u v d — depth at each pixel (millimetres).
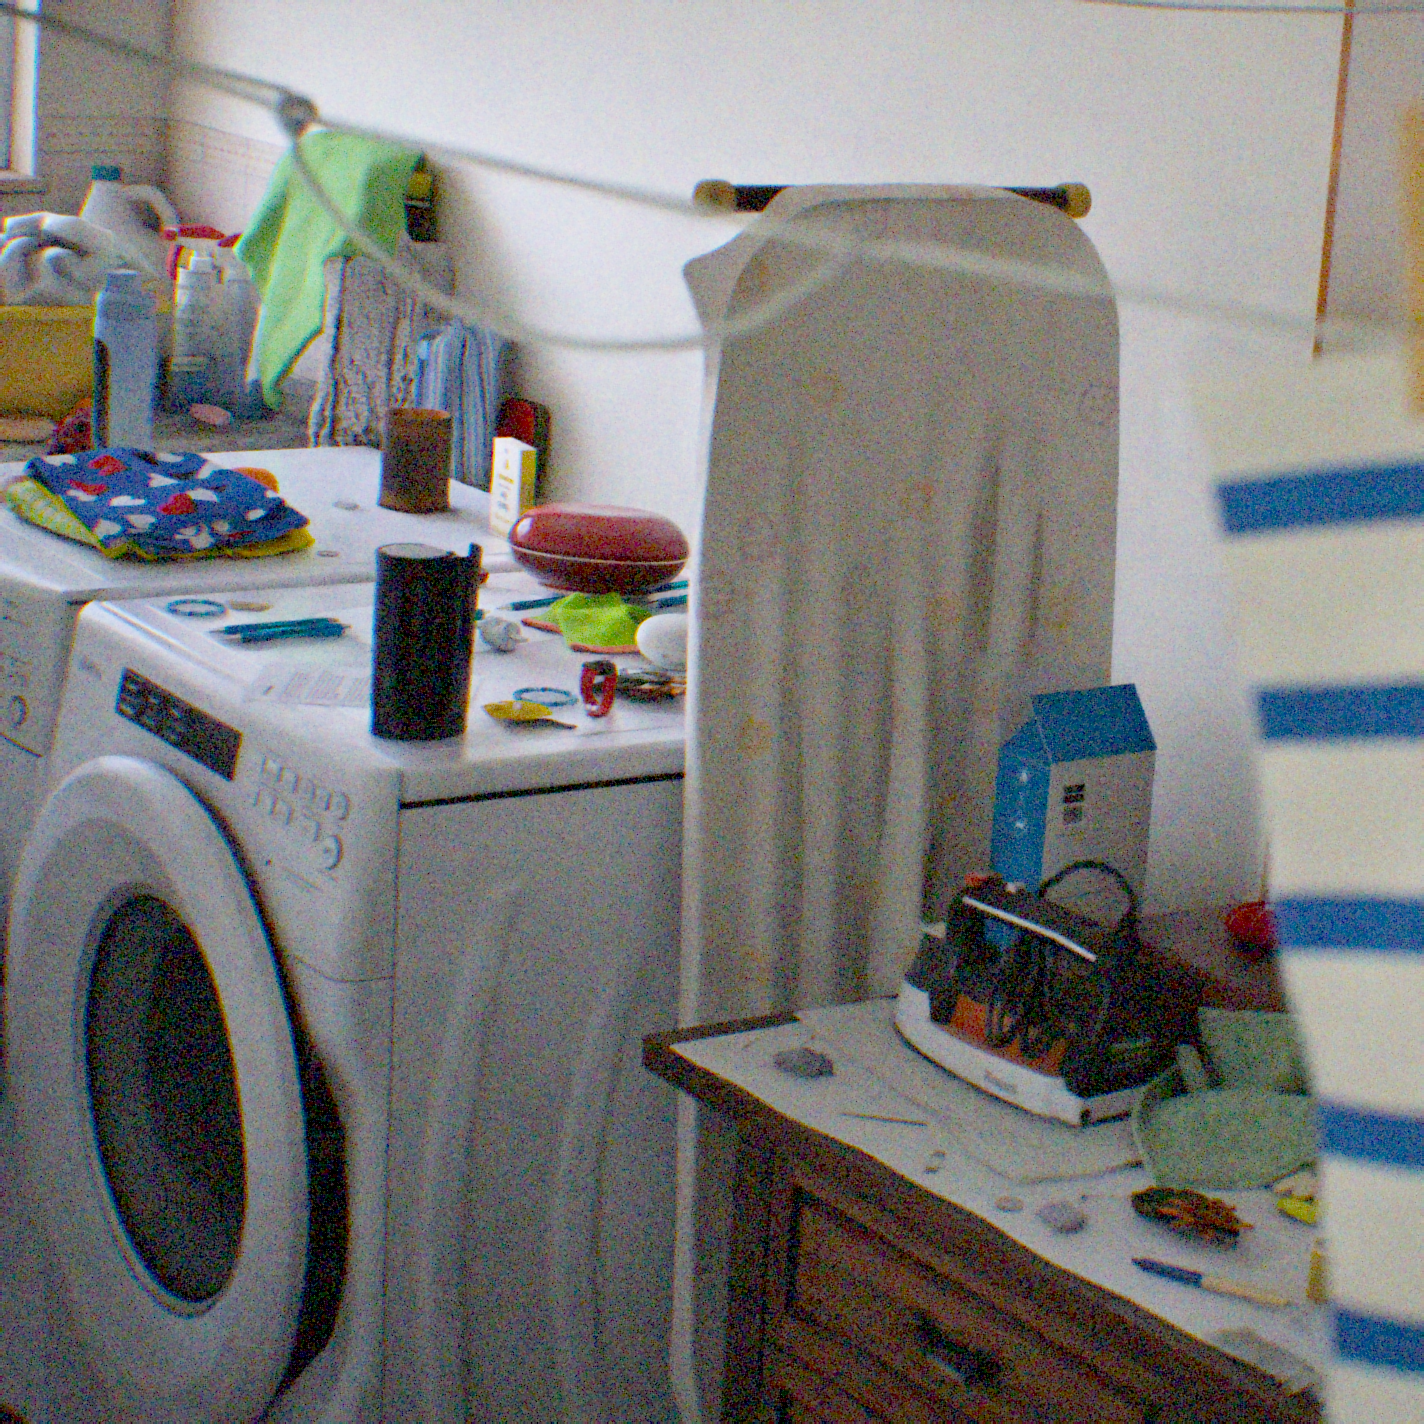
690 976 3150
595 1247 3239
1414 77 3069
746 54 3961
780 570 3135
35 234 4655
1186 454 3401
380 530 3939
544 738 3141
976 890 3002
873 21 3763
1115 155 3456
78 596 3528
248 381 4737
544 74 4321
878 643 3223
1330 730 835
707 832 3129
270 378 4589
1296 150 3248
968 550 3258
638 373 4187
